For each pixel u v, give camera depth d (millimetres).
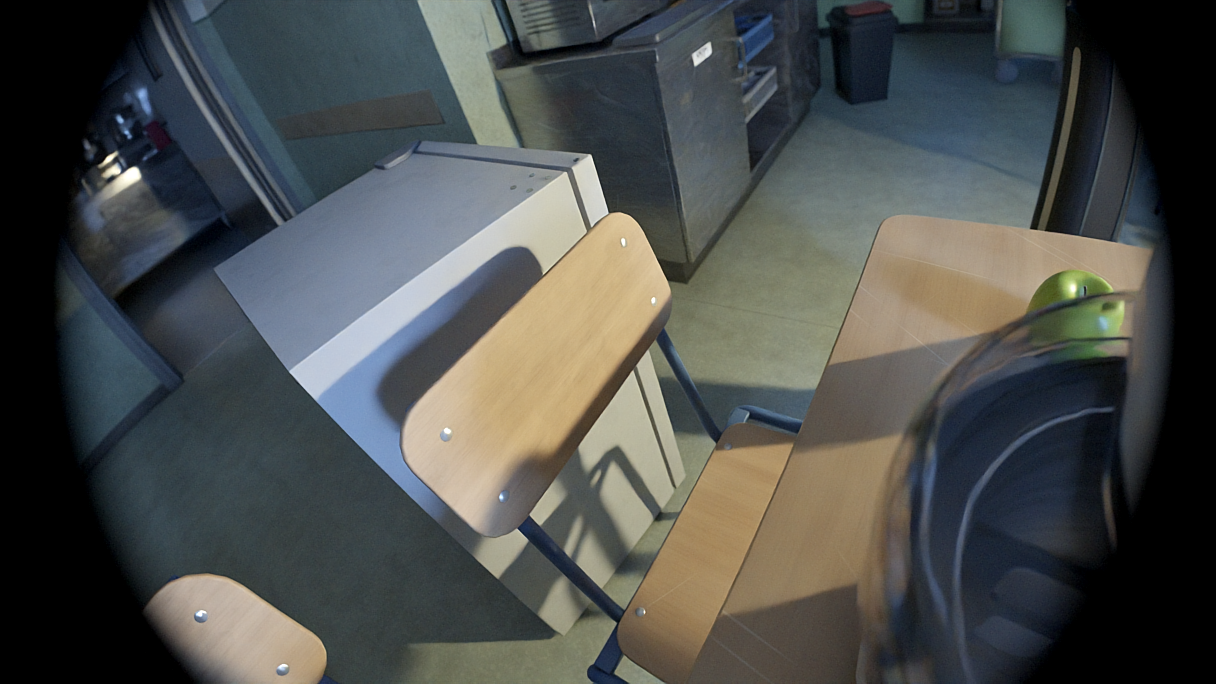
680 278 1776
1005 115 2150
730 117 1688
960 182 1829
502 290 613
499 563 752
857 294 468
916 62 2917
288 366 453
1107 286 316
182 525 1472
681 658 521
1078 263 418
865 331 430
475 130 1547
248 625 343
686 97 1412
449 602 1094
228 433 1799
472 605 1077
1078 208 656
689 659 518
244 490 1535
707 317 1616
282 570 1258
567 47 1535
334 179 2327
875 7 2288
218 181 2768
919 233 512
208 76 2046
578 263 515
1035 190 1674
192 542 1405
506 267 608
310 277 598
